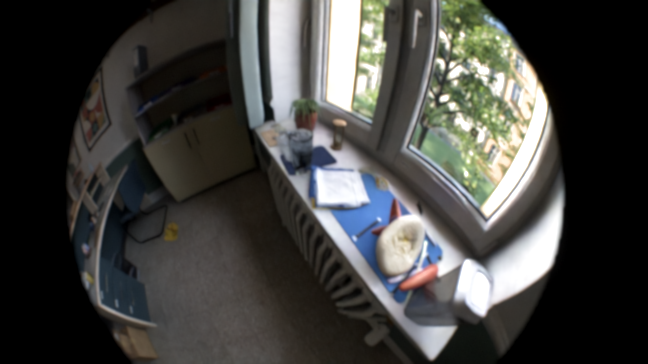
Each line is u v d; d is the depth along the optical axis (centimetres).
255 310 84.5
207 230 124.6
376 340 30.3
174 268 92.5
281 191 76.8
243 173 176.3
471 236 31.2
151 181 125.0
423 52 23.8
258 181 169.8
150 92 69.0
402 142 47.3
